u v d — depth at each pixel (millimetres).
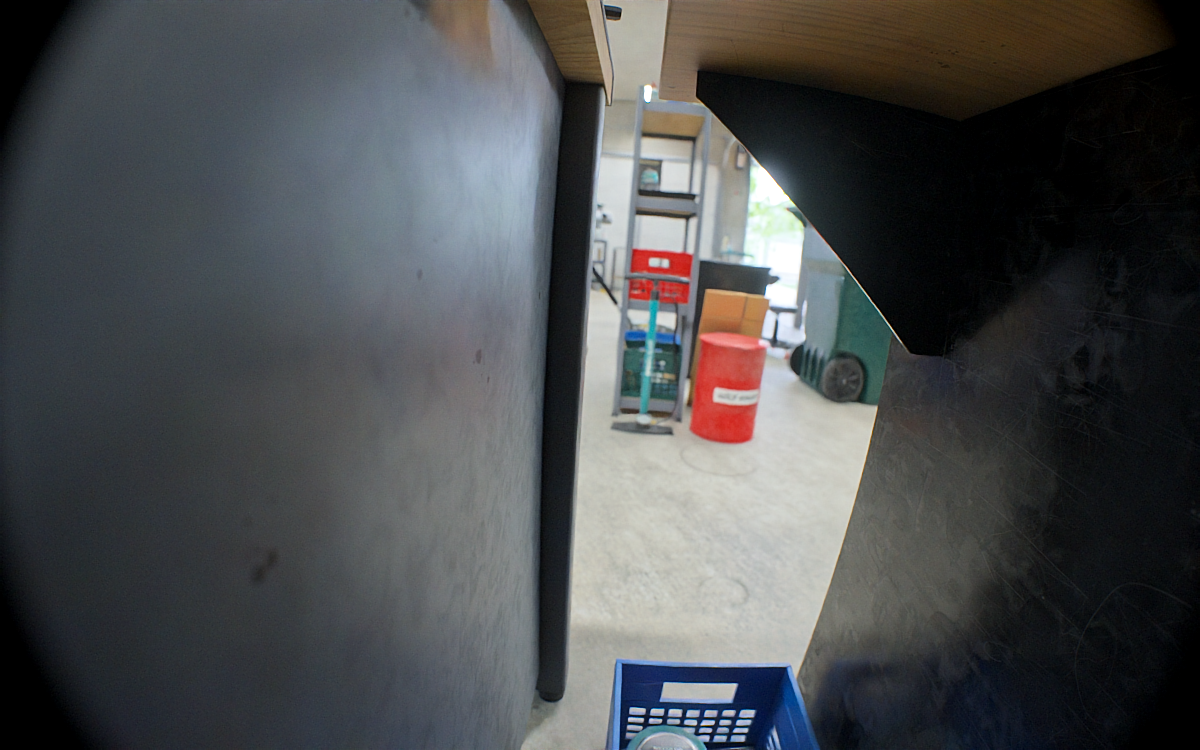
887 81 312
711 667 561
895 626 393
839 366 2504
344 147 132
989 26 197
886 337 2433
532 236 415
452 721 267
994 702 245
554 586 626
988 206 320
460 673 286
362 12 123
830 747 453
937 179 368
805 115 364
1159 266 171
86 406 59
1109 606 179
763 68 337
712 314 2013
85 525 58
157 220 71
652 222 8336
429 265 211
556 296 534
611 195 8262
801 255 2874
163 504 77
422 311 209
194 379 86
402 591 200
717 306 1987
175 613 77
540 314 488
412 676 208
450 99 204
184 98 71
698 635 867
